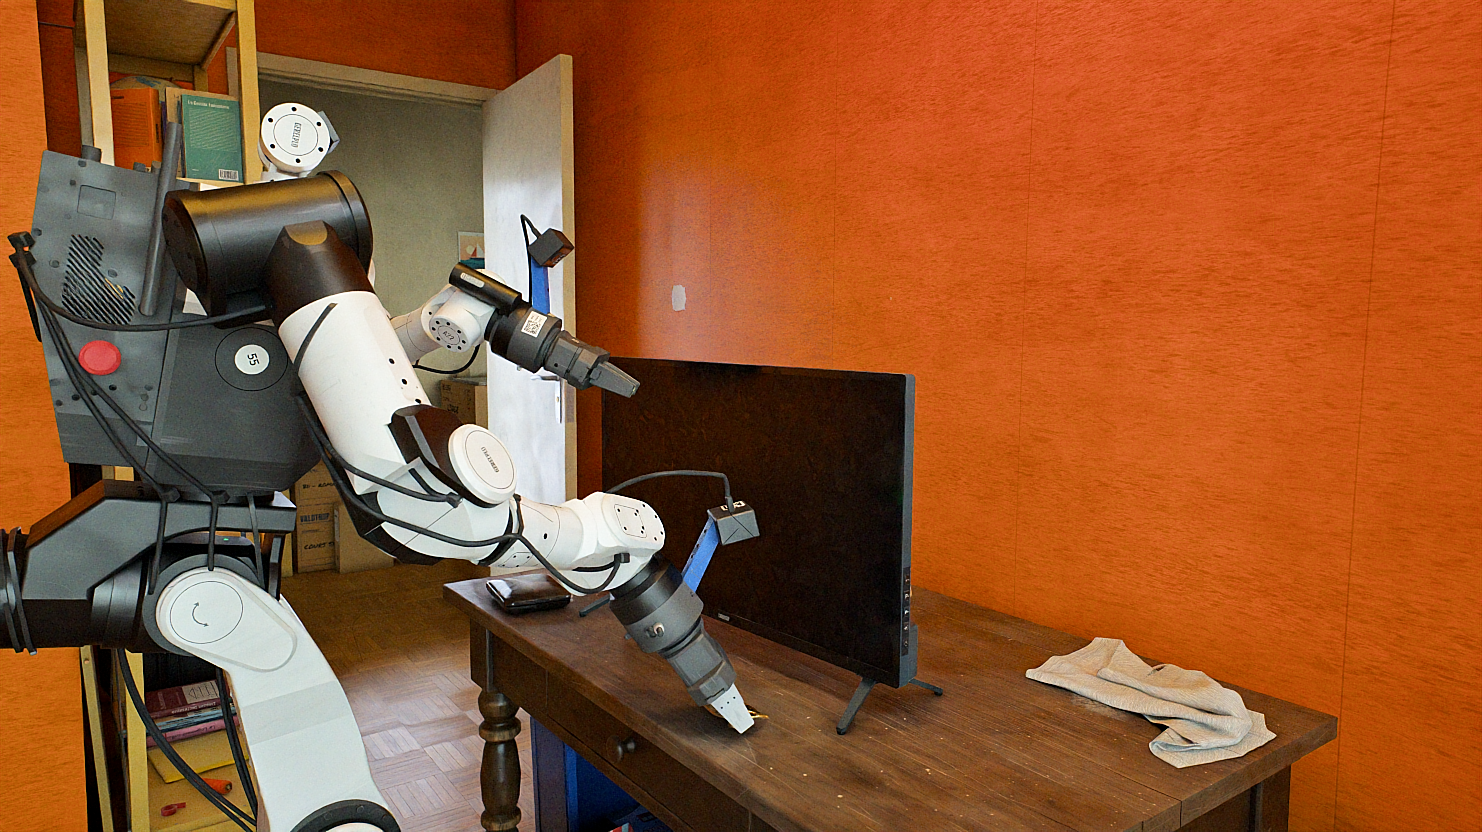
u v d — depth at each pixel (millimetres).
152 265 892
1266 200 1270
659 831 2207
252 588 1017
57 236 884
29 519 1832
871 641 1146
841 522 1172
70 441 912
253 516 1023
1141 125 1419
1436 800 1139
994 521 1699
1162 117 1390
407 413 813
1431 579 1130
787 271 2207
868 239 1957
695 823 1156
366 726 2898
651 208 2776
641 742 1253
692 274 2588
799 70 2133
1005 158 1641
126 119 2095
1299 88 1230
